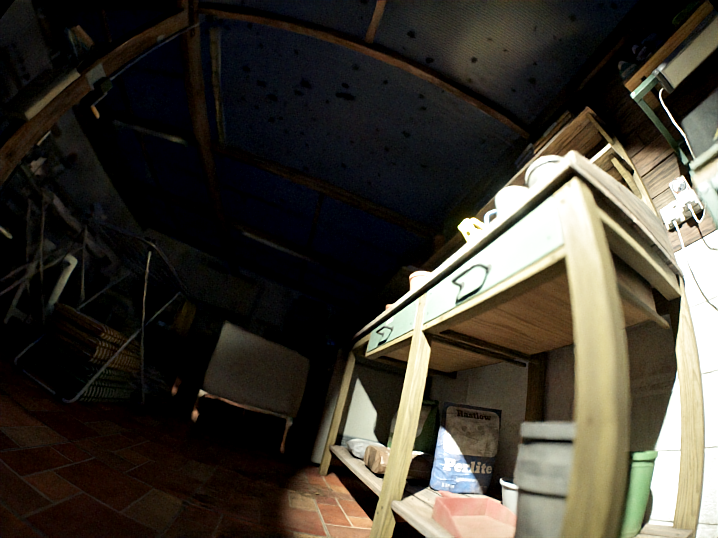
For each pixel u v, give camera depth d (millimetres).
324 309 4844
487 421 950
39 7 817
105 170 3154
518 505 360
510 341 859
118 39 817
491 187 1897
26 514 176
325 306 5007
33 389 645
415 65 1371
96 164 2921
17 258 1938
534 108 1400
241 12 1206
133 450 749
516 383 1112
